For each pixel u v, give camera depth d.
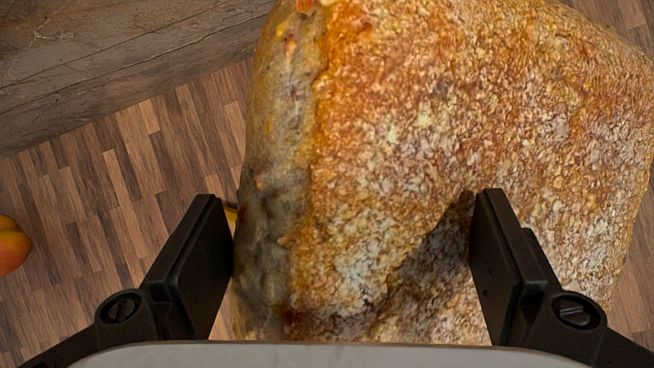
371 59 0.106
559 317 0.088
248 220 0.126
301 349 0.068
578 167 0.157
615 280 0.191
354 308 0.119
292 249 0.114
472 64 0.119
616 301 0.411
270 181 0.118
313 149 0.109
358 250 0.116
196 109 0.490
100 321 0.094
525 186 0.146
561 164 0.152
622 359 0.083
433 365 0.064
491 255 0.110
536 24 0.131
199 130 0.491
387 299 0.123
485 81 0.123
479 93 0.123
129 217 0.523
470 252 0.135
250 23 0.378
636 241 0.402
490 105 0.126
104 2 0.272
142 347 0.071
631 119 0.167
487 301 0.115
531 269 0.094
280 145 0.114
